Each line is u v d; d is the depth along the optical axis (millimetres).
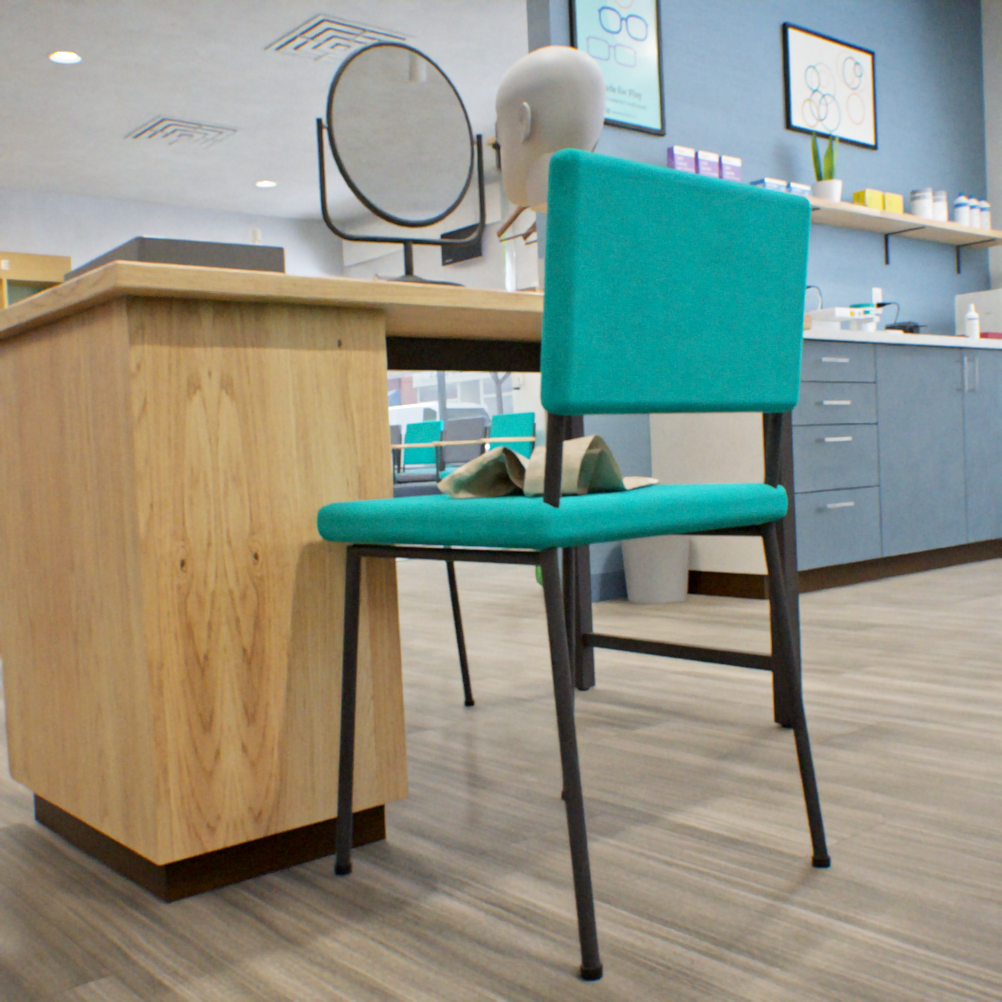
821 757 1913
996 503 4804
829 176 4767
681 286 1229
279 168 8481
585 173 1114
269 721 1451
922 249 5488
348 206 9823
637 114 4215
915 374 4403
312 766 1491
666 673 2702
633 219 1167
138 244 1342
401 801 1775
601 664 2858
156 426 1357
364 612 1543
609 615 3723
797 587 2126
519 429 8564
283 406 1465
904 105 5390
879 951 1174
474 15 5744
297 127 7485
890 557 4414
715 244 1258
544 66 1789
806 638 3100
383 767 1562
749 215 1292
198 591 1390
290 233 10182
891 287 5316
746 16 4639
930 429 4472
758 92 4688
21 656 1710
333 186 9100
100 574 1446
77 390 1469
